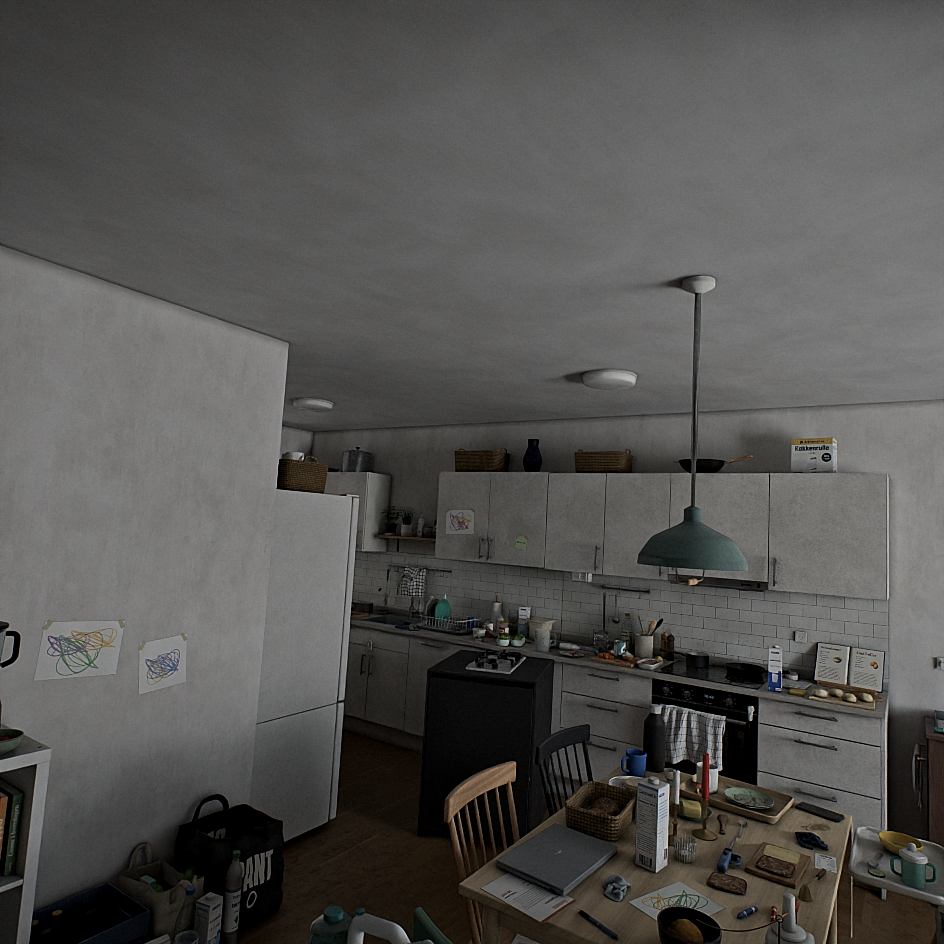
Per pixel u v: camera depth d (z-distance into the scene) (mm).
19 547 2324
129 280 2558
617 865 1918
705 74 1251
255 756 3216
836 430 4056
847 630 3901
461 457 5255
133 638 2664
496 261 2179
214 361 2981
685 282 2228
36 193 1884
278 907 2821
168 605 2790
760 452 4287
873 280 2160
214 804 2970
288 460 3548
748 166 1548
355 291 2538
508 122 1433
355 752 4829
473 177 1665
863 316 2498
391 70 1289
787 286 2251
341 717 3704
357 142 1540
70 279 2470
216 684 2982
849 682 3764
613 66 1244
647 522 4317
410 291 2504
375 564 6012
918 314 2445
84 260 2376
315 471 3692
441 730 3614
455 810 2019
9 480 2300
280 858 2831
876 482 3625
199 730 2909
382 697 5068
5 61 1327
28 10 1186
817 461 3906
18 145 1636
